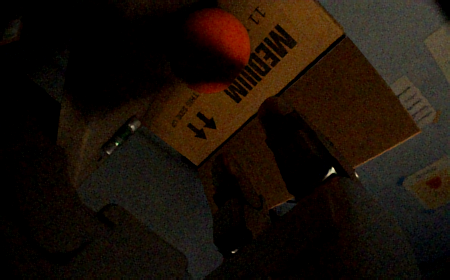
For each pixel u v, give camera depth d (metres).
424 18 0.493
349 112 0.189
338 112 0.196
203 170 0.345
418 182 0.790
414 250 1.028
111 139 0.244
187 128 0.316
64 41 0.867
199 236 0.962
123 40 0.117
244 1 0.200
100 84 0.135
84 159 0.208
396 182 0.823
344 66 0.192
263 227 0.124
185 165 1.121
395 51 0.569
